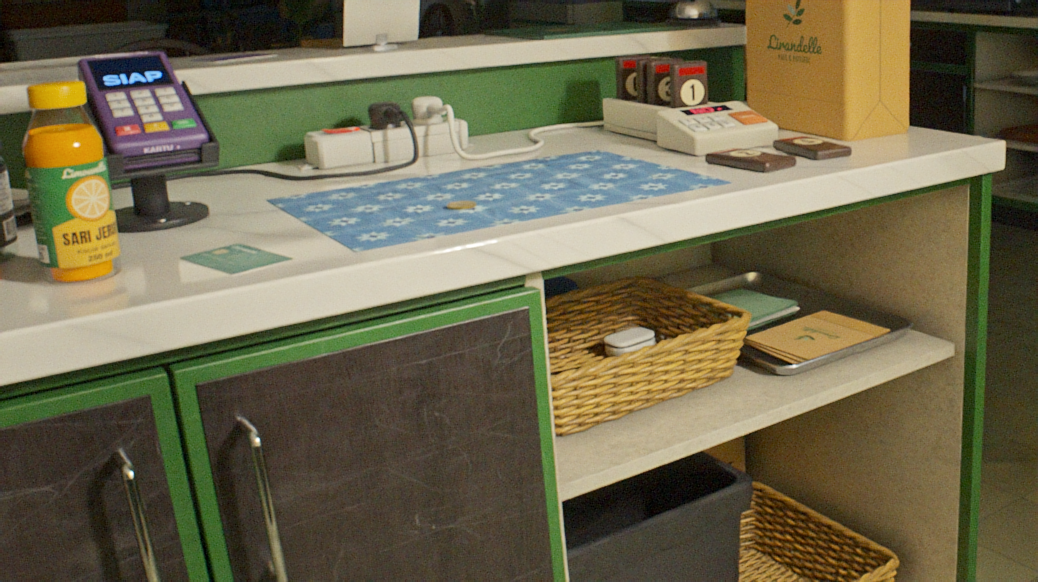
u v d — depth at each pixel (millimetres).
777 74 1440
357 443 860
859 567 1599
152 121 899
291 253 860
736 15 5536
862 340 1421
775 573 1706
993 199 4285
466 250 891
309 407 829
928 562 1539
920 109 4491
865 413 1588
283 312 794
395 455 885
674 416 1213
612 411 1192
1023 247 4000
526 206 1018
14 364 670
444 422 912
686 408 1235
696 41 1594
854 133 1357
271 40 4814
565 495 1055
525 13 6809
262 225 949
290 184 1119
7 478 683
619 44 1506
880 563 1567
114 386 728
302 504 834
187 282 780
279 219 971
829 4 1343
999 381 2762
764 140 1323
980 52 4289
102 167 775
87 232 764
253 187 1105
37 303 724
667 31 1567
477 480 941
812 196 1149
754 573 1706
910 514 1551
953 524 1491
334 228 937
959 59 4299
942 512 1503
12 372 670
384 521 886
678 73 1330
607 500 1487
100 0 11853
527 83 1452
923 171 1263
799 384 1305
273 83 1199
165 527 762
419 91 1351
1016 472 2273
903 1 1376
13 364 670
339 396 844
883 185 1221
